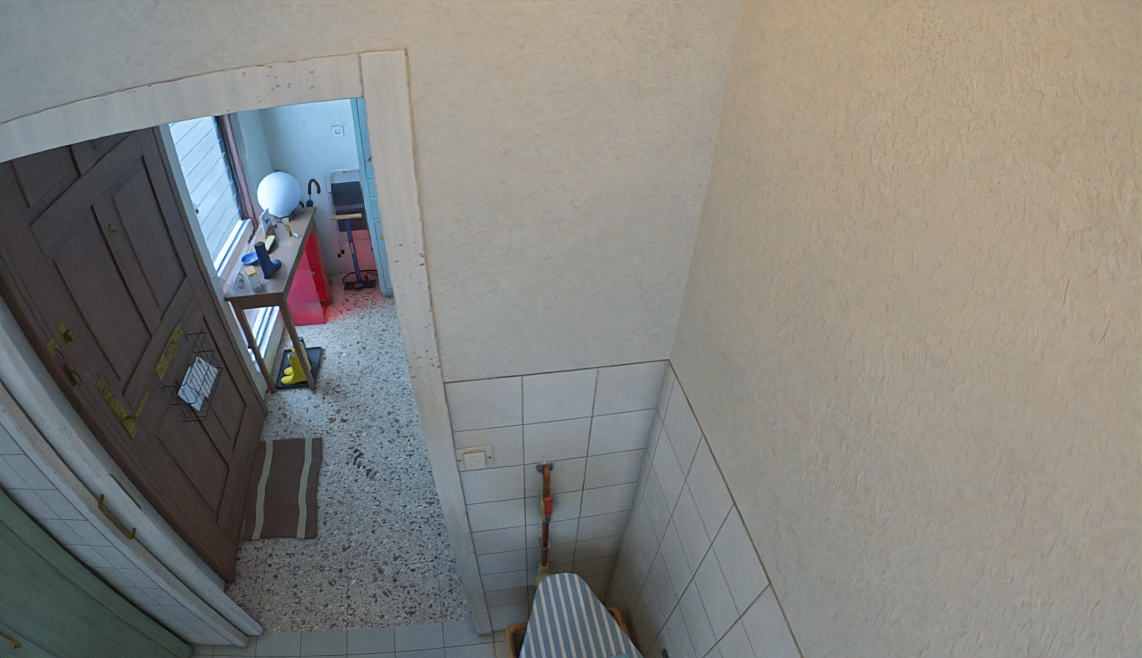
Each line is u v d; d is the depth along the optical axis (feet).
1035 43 0.904
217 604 5.138
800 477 2.126
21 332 3.257
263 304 8.069
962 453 1.281
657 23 2.176
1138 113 0.696
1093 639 0.792
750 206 2.372
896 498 1.552
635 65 2.289
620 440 4.064
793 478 2.180
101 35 1.600
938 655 1.297
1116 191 0.785
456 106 2.250
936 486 1.378
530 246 2.807
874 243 1.604
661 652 4.028
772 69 2.031
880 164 1.526
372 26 1.941
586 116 2.408
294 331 8.538
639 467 4.376
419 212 2.505
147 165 5.297
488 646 6.252
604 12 2.105
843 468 1.837
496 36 2.087
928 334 1.404
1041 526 1.000
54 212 3.607
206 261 7.244
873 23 1.425
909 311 1.476
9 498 3.072
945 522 1.333
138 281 5.124
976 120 1.133
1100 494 0.844
